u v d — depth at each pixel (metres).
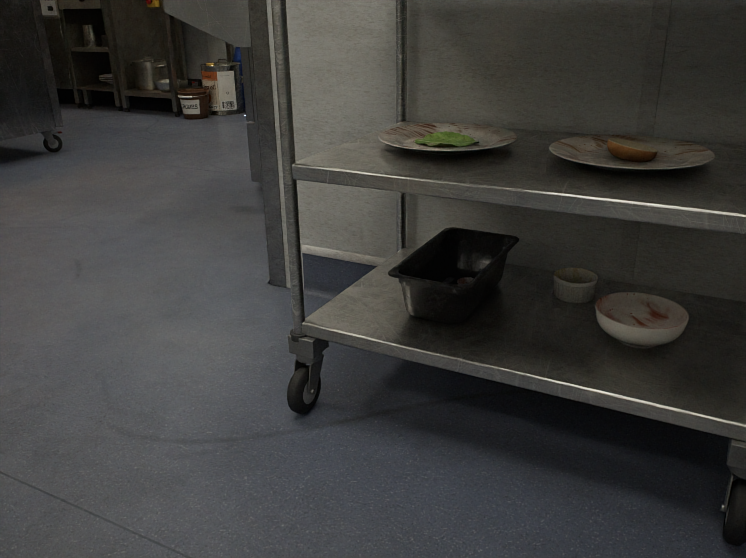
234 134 4.288
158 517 1.152
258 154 2.971
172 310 1.909
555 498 1.176
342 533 1.110
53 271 2.198
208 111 4.912
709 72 1.332
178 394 1.506
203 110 4.834
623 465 1.254
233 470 1.262
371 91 1.687
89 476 1.254
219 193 3.022
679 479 1.215
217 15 1.917
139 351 1.692
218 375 1.578
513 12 1.465
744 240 1.407
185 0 1.950
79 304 1.958
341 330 1.335
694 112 1.368
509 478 1.226
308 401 1.416
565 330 1.316
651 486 1.199
